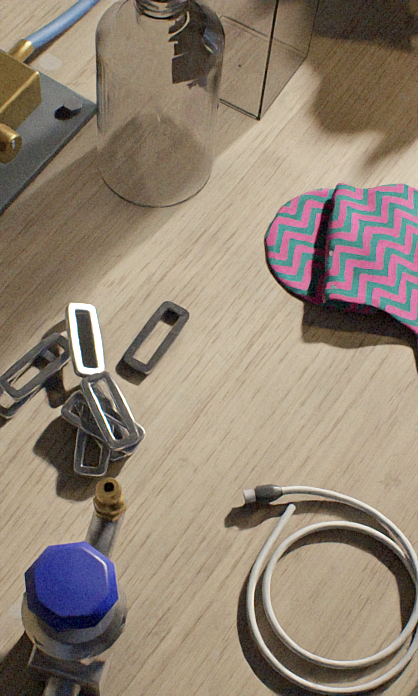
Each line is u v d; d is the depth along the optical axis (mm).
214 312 836
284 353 825
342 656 739
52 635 657
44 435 791
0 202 855
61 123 886
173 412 802
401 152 901
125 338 824
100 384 808
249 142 897
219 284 845
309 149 897
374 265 840
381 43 945
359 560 766
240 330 831
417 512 781
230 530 770
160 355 815
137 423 798
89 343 821
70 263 846
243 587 754
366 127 909
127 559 758
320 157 895
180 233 861
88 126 897
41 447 787
